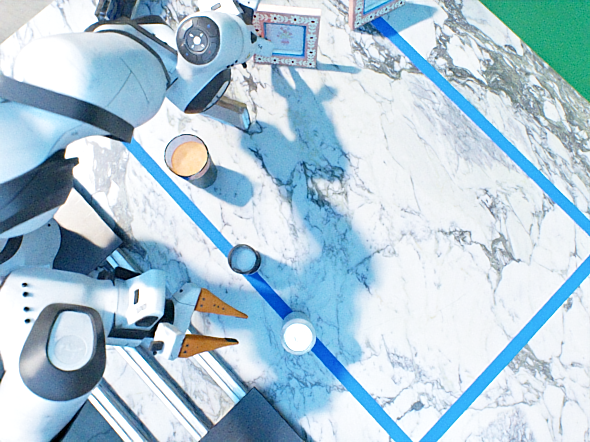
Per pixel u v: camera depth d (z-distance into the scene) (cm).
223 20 62.1
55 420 45.9
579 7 82.0
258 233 91.9
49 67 36.4
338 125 95.3
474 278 91.1
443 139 95.1
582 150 95.0
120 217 92.1
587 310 90.4
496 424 87.1
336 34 98.2
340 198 93.1
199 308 61.7
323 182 93.5
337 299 90.2
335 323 89.6
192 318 89.4
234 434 83.0
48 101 36.7
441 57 97.7
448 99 96.3
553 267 91.5
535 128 95.6
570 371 88.7
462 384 88.1
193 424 84.3
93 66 38.2
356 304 90.1
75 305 48.2
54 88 36.8
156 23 66.5
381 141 94.9
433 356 88.8
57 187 38.7
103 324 51.0
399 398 87.7
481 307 90.3
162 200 92.7
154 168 93.6
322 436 86.6
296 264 91.1
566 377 88.5
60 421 47.0
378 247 91.8
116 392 87.3
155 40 62.0
